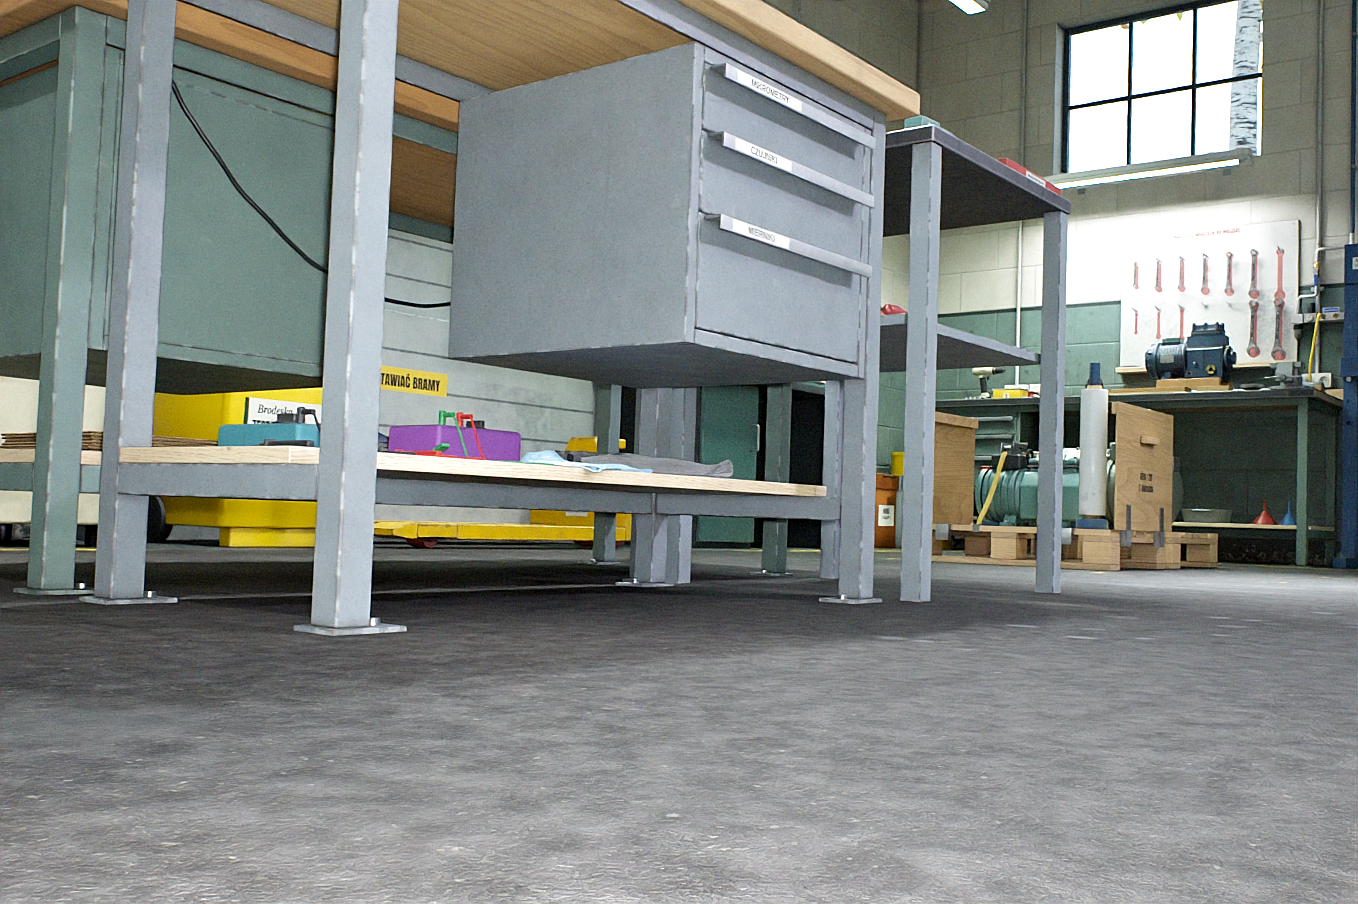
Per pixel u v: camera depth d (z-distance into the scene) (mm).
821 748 770
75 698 861
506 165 2069
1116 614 2119
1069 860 529
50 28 1834
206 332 1950
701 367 2123
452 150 2330
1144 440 4672
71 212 1783
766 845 536
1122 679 1186
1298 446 6232
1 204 2002
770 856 519
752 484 2118
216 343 1963
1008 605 2263
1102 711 970
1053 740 829
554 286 1985
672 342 1834
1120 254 7559
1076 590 2921
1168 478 4929
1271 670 1313
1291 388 6222
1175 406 6606
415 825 549
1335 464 6693
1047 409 2784
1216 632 1802
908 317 2328
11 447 2105
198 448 1534
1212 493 7156
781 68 2011
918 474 2296
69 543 1779
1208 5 7471
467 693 948
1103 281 7613
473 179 2116
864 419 2211
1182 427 7278
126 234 1666
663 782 656
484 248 2089
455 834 536
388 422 4841
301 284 2083
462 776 653
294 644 1237
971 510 5456
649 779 662
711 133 1859
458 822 557
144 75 1673
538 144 2026
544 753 723
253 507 3813
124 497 1650
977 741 815
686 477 1979
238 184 1928
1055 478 2764
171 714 810
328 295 1391
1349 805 658
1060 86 7941
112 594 1637
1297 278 6935
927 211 2317
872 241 2231
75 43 1788
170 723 778
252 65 2007
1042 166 7893
